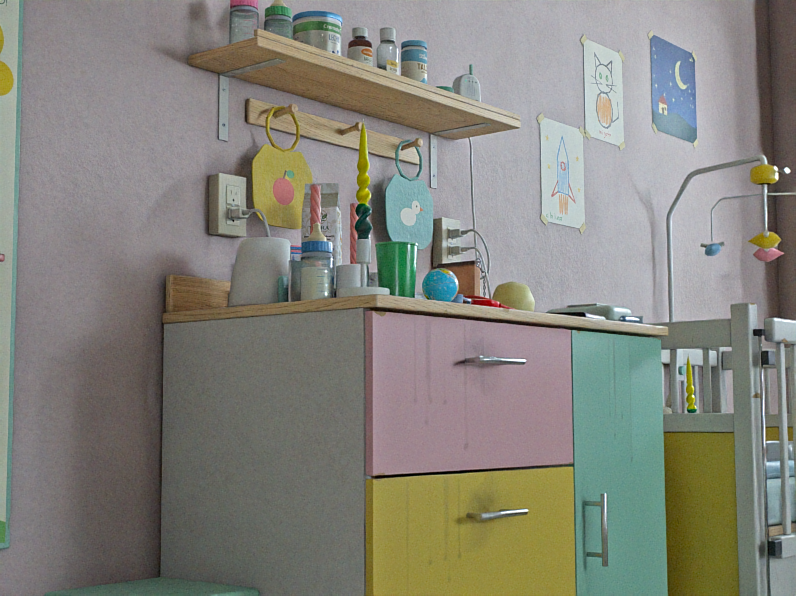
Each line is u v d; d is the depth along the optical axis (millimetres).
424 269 2839
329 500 1937
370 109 2665
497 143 3104
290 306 2016
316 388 1973
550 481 2266
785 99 4464
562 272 3301
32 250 2033
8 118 2005
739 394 2564
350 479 1912
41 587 2003
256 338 2069
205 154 2342
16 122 2016
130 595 1900
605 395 2440
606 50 3563
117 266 2164
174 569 2159
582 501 2347
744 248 4218
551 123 3304
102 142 2157
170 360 2207
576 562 2317
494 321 2208
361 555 1886
